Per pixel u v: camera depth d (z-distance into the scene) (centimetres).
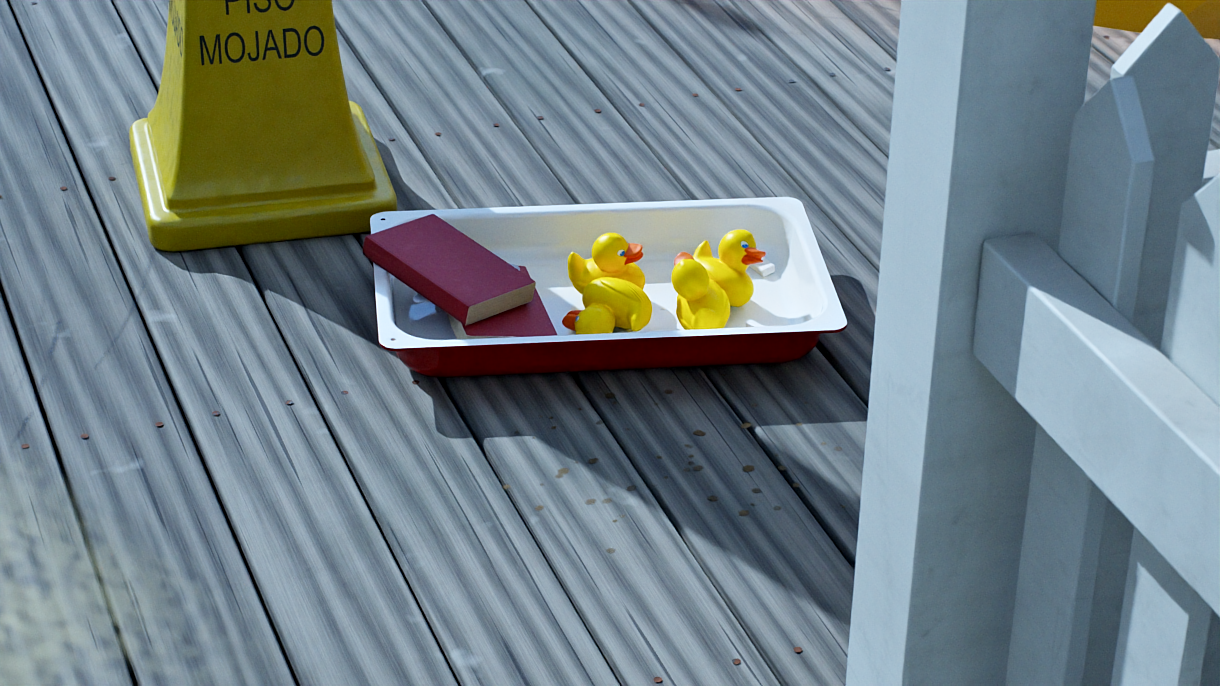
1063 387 158.3
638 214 318.3
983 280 166.2
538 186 336.9
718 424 288.5
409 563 264.7
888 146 348.9
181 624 255.4
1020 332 162.5
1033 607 175.9
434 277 299.2
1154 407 148.6
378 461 280.7
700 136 350.3
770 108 358.2
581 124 352.9
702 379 296.6
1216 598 145.3
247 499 274.2
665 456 282.7
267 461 280.5
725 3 389.1
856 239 326.5
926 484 174.3
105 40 373.5
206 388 293.0
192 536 268.2
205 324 305.2
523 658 251.6
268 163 320.9
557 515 272.7
